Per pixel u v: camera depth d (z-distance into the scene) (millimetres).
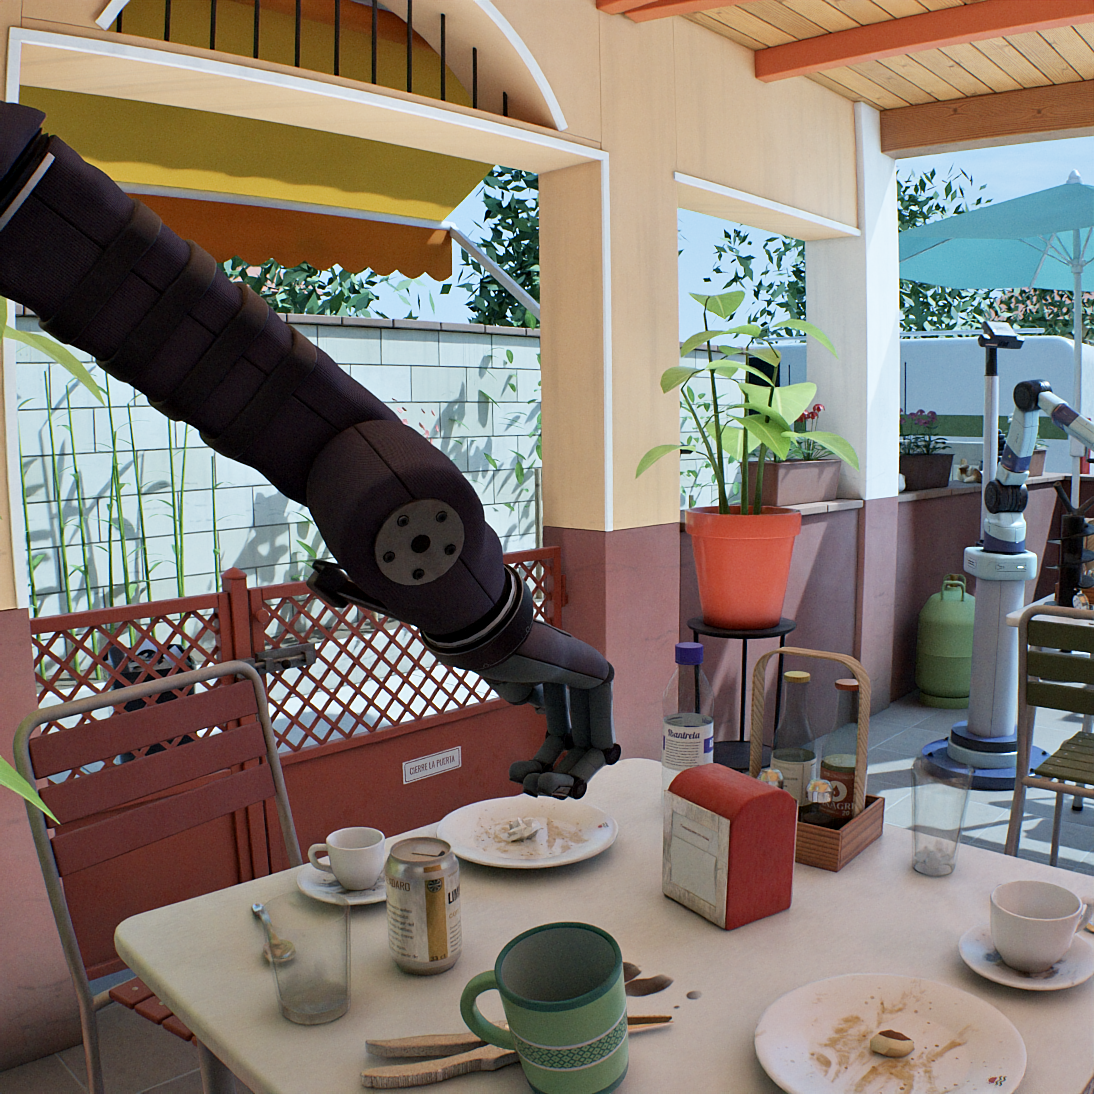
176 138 2659
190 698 1560
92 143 2535
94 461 4295
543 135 2572
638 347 2927
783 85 3387
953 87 3500
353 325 5186
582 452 2922
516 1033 678
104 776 1408
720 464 2737
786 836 971
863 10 2831
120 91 1963
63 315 437
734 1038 768
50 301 433
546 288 2949
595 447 2886
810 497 3808
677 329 3051
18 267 419
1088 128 3305
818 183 3594
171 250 450
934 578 4604
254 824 2294
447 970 885
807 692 3816
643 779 1385
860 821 1103
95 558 4339
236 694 1638
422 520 487
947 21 2762
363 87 2172
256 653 2270
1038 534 5719
